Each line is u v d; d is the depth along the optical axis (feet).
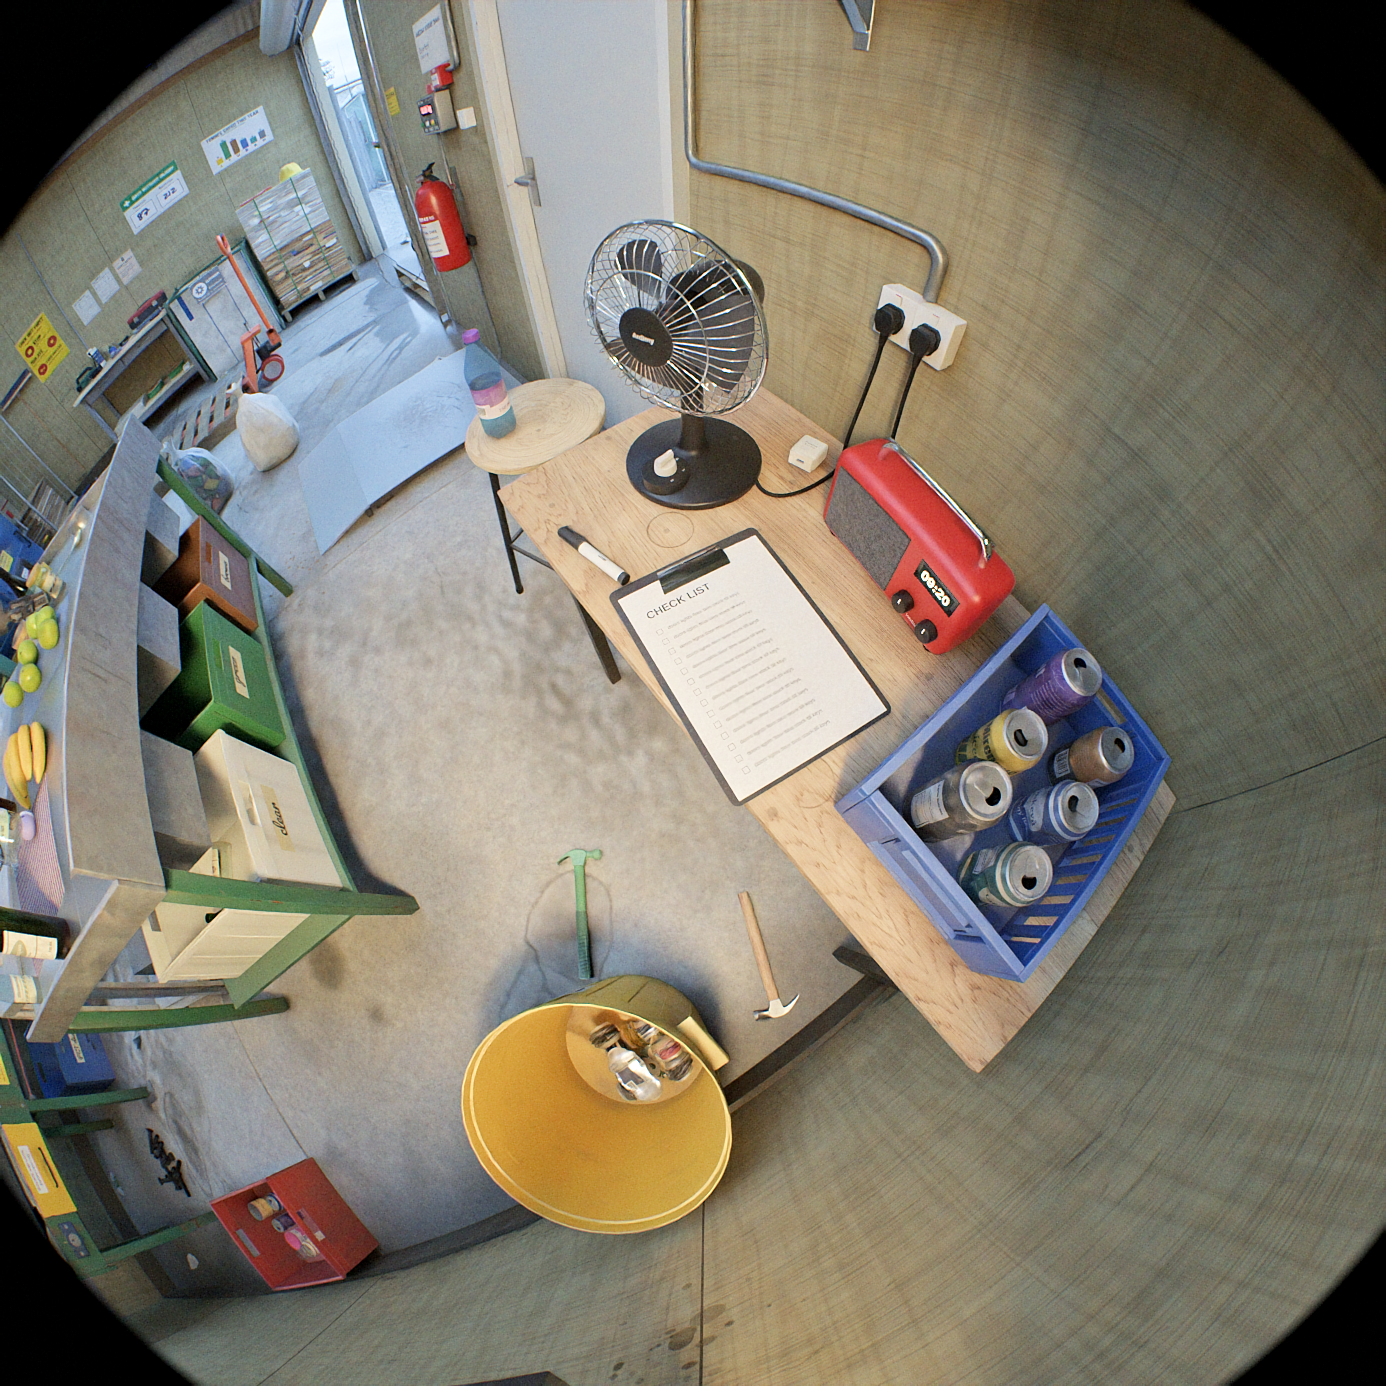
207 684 3.463
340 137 5.416
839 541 2.284
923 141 1.009
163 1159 2.159
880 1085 2.182
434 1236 2.683
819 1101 2.441
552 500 2.369
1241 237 0.454
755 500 2.363
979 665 2.073
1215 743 1.618
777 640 2.083
